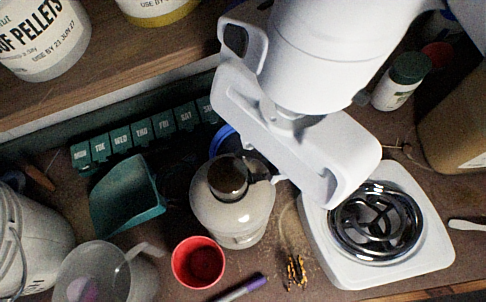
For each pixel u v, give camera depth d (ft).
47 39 1.031
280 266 1.810
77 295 1.976
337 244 1.597
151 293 1.983
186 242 1.730
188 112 2.100
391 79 1.682
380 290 1.631
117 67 1.113
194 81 2.130
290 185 1.939
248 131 0.984
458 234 1.608
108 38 1.174
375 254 1.467
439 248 1.466
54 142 2.526
